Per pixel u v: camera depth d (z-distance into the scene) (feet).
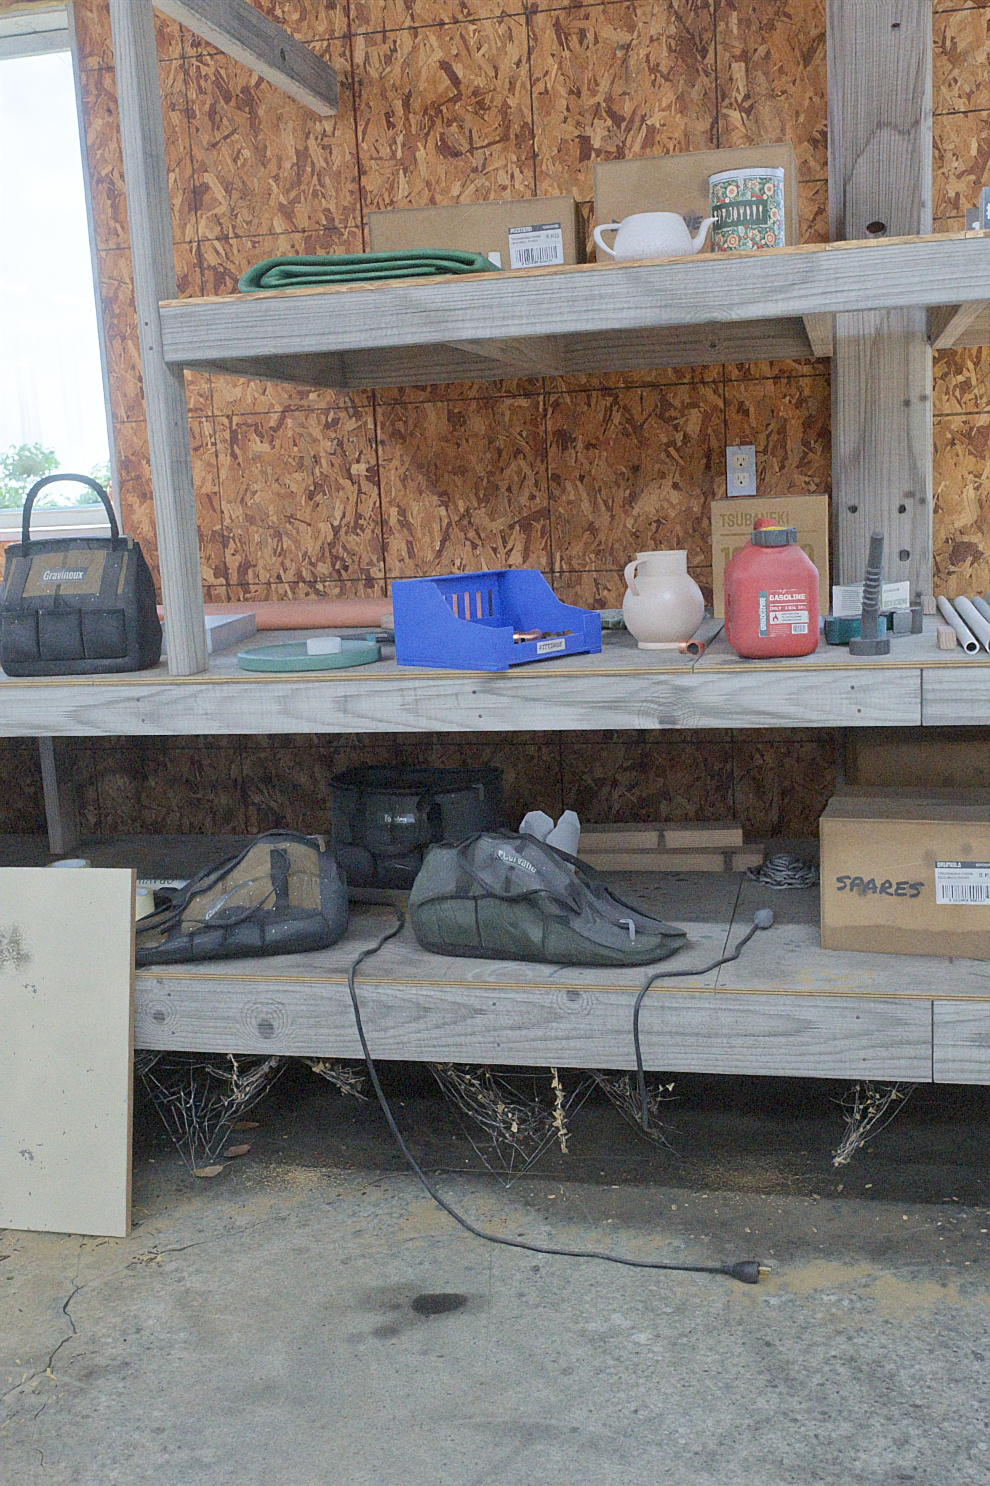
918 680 7.518
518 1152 9.617
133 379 11.841
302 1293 8.065
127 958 8.838
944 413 10.495
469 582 8.817
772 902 9.607
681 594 8.388
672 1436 6.706
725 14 10.356
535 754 11.637
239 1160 9.715
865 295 7.285
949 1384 6.976
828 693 7.633
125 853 11.873
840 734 10.876
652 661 8.024
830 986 8.009
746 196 7.908
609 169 8.895
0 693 8.736
